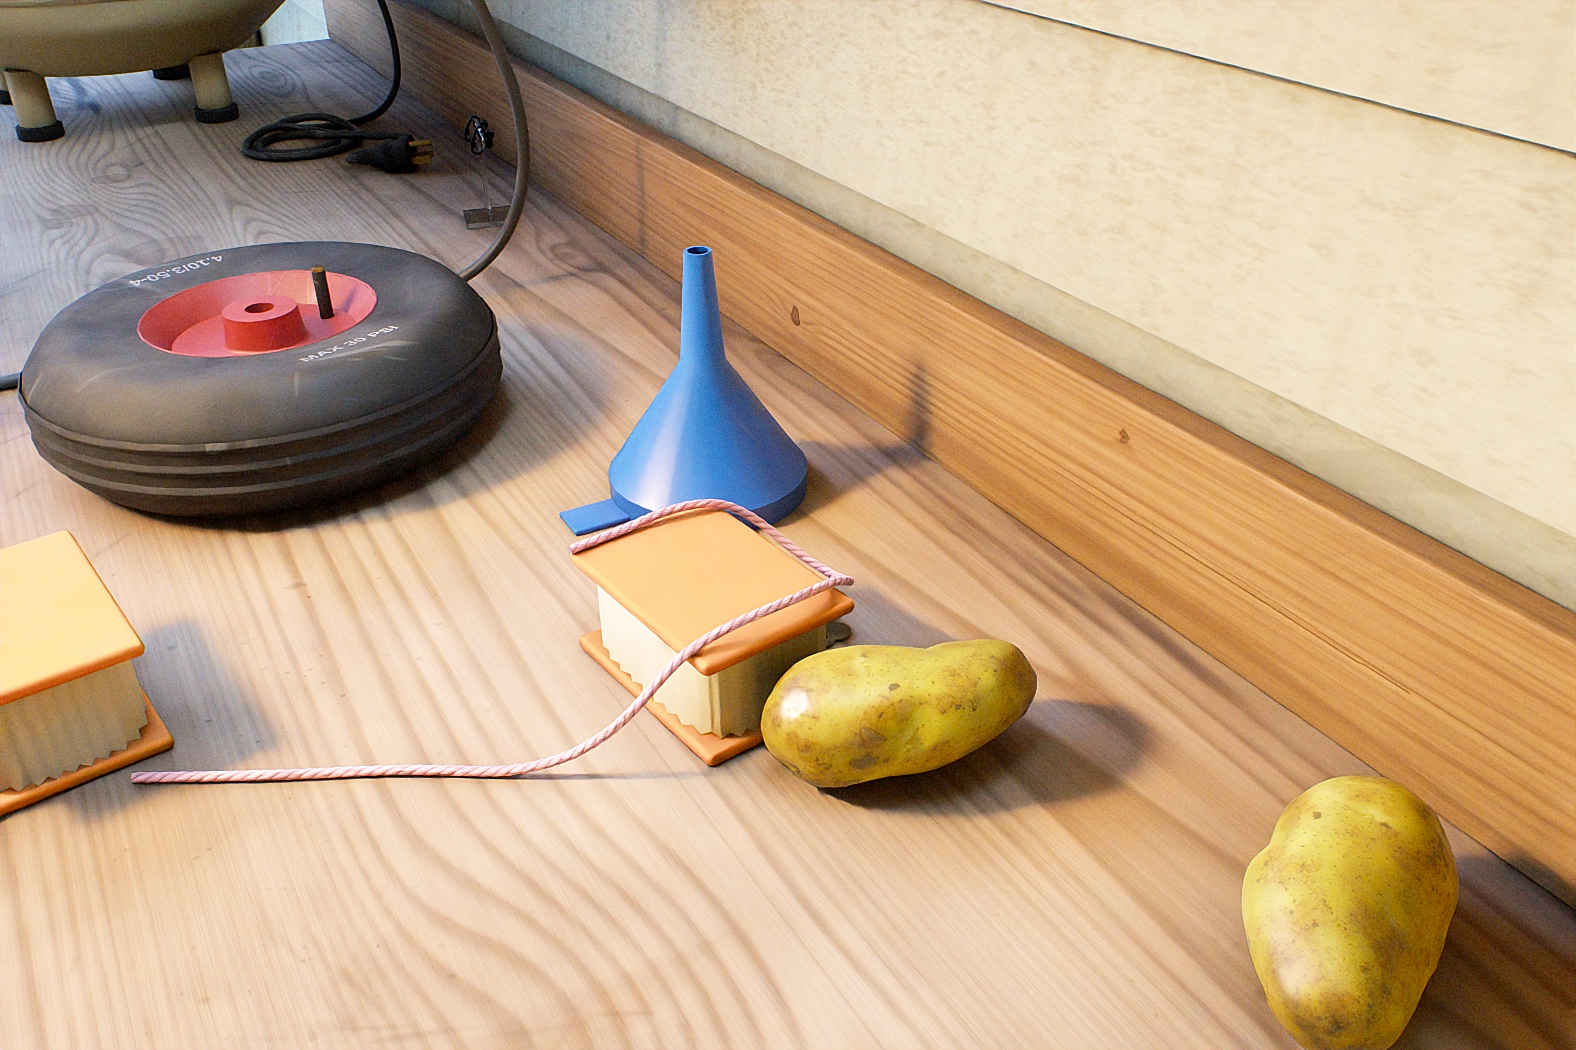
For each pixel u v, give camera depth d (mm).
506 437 748
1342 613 501
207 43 1284
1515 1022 412
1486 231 444
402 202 1105
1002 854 474
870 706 475
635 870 469
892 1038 409
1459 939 440
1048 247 626
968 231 674
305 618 601
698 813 493
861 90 732
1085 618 595
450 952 439
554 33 1078
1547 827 449
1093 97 586
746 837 482
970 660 494
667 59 920
